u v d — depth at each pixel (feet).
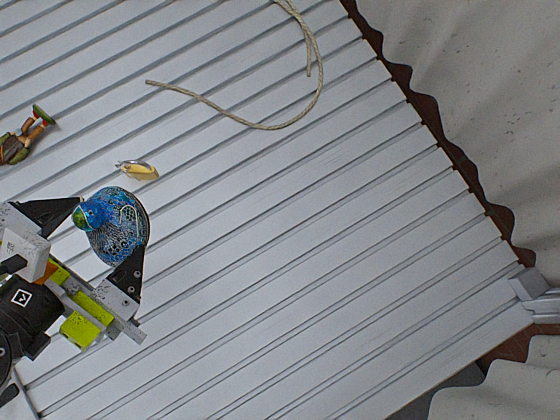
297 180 2.982
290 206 2.953
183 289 2.857
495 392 2.539
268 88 3.110
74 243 2.897
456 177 2.998
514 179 2.637
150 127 3.073
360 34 3.160
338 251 2.908
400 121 3.058
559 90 2.142
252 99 3.114
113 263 1.888
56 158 2.989
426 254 2.914
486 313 2.853
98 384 2.759
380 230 2.933
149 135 3.022
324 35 3.156
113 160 2.991
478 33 2.417
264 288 2.864
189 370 2.777
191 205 2.947
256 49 3.133
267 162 3.000
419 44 2.894
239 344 2.805
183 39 3.139
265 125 3.043
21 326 1.551
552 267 2.722
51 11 3.206
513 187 2.677
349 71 3.119
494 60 2.380
